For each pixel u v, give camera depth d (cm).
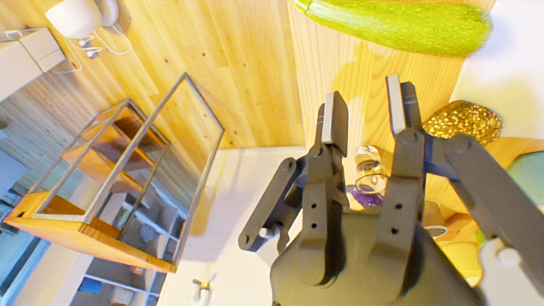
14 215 92.4
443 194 37.6
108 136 137.3
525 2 14.0
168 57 113.3
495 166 5.8
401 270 5.8
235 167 156.4
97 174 138.3
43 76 132.9
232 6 89.3
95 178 144.4
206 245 120.7
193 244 122.7
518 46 16.6
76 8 73.3
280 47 102.0
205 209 137.8
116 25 100.4
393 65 21.1
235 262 110.7
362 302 6.8
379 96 24.3
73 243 88.3
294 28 20.0
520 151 26.4
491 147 26.9
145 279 206.4
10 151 243.4
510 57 17.6
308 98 26.3
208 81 123.3
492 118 21.0
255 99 129.4
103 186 68.7
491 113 21.2
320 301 7.7
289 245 9.9
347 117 13.3
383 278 6.1
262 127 146.6
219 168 159.3
